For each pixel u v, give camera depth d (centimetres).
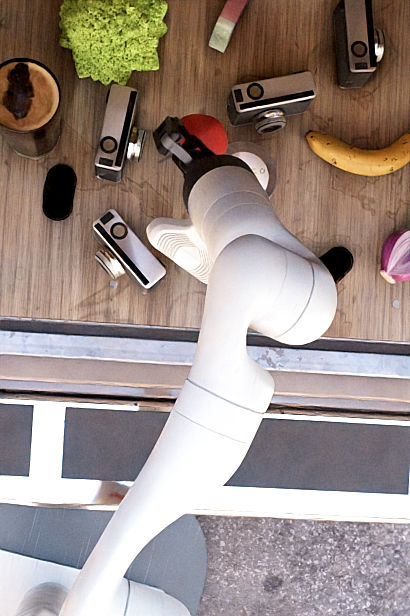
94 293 117.9
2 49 118.2
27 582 137.1
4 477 124.2
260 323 67.6
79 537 139.1
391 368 121.2
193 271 84.5
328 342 122.6
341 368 120.6
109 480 125.2
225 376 66.8
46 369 118.2
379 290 121.6
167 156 119.7
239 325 65.6
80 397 126.2
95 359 117.8
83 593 68.4
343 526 173.5
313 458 128.0
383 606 173.5
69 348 117.3
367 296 121.4
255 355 119.5
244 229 73.0
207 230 76.4
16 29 118.5
